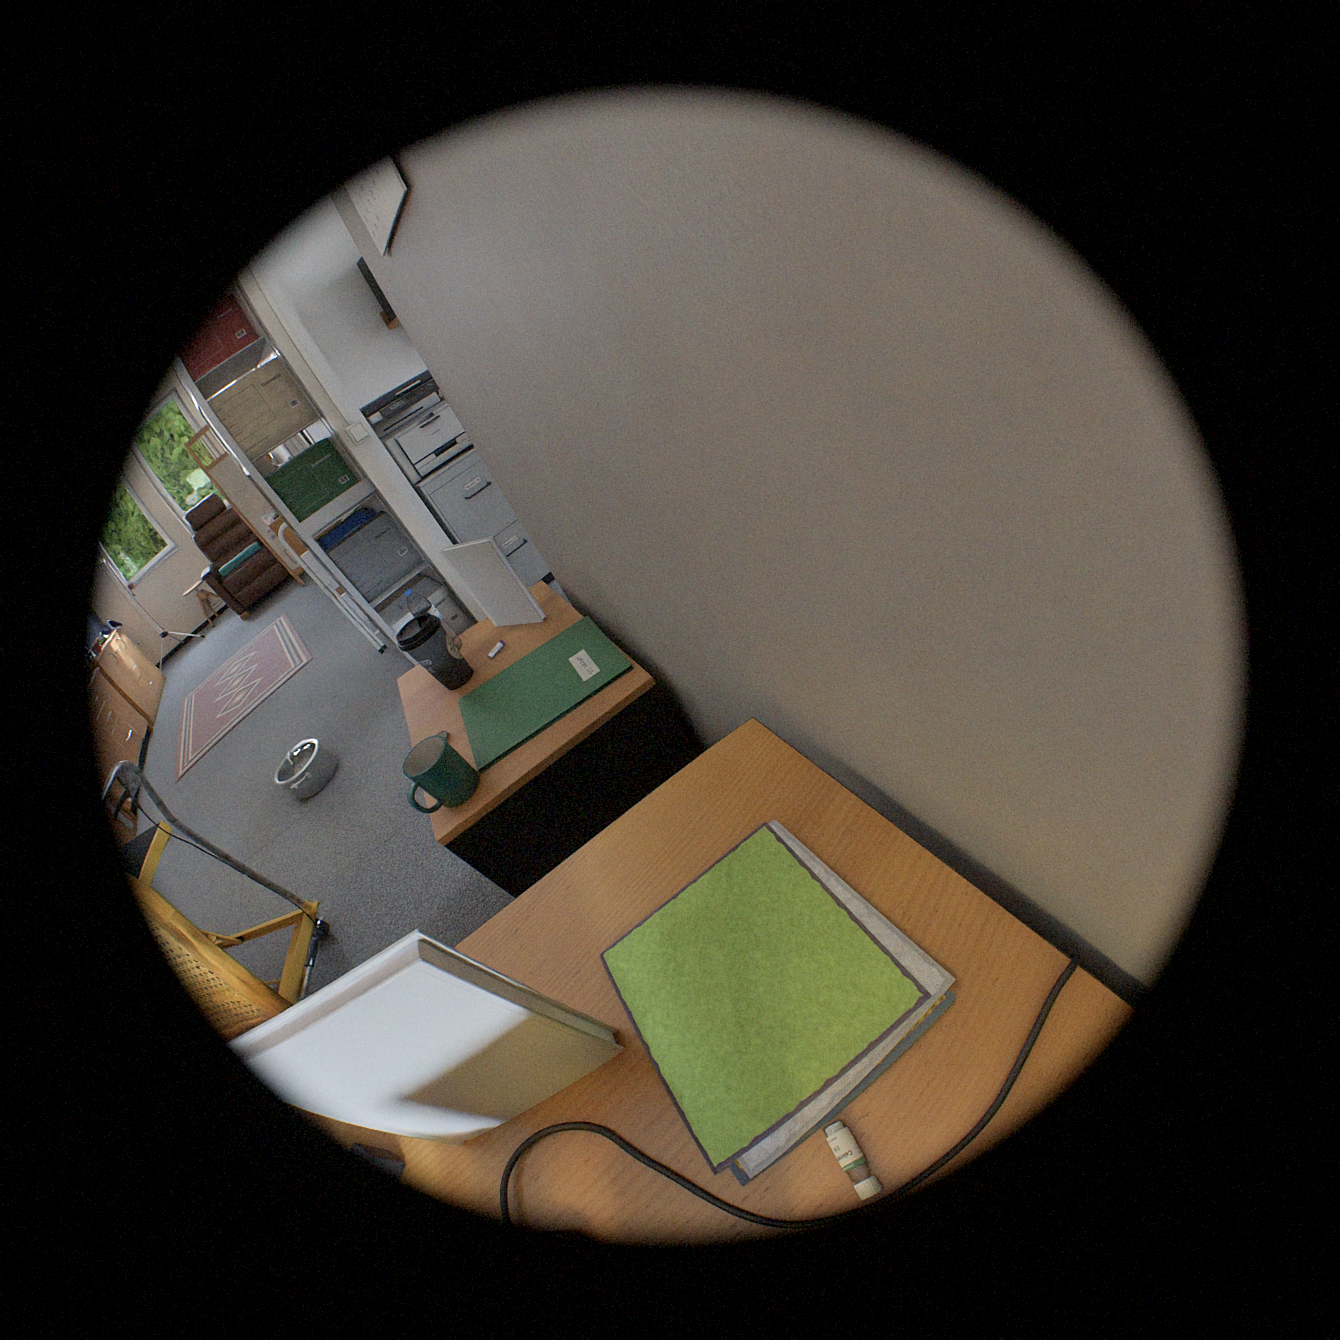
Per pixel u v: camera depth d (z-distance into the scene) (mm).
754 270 203
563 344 398
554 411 516
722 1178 265
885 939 332
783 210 171
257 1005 650
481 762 844
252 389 1624
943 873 351
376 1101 248
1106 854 239
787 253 184
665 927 395
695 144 176
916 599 255
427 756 810
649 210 224
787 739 563
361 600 2060
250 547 4866
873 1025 297
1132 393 119
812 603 341
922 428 189
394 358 2350
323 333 2103
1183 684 155
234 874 1884
